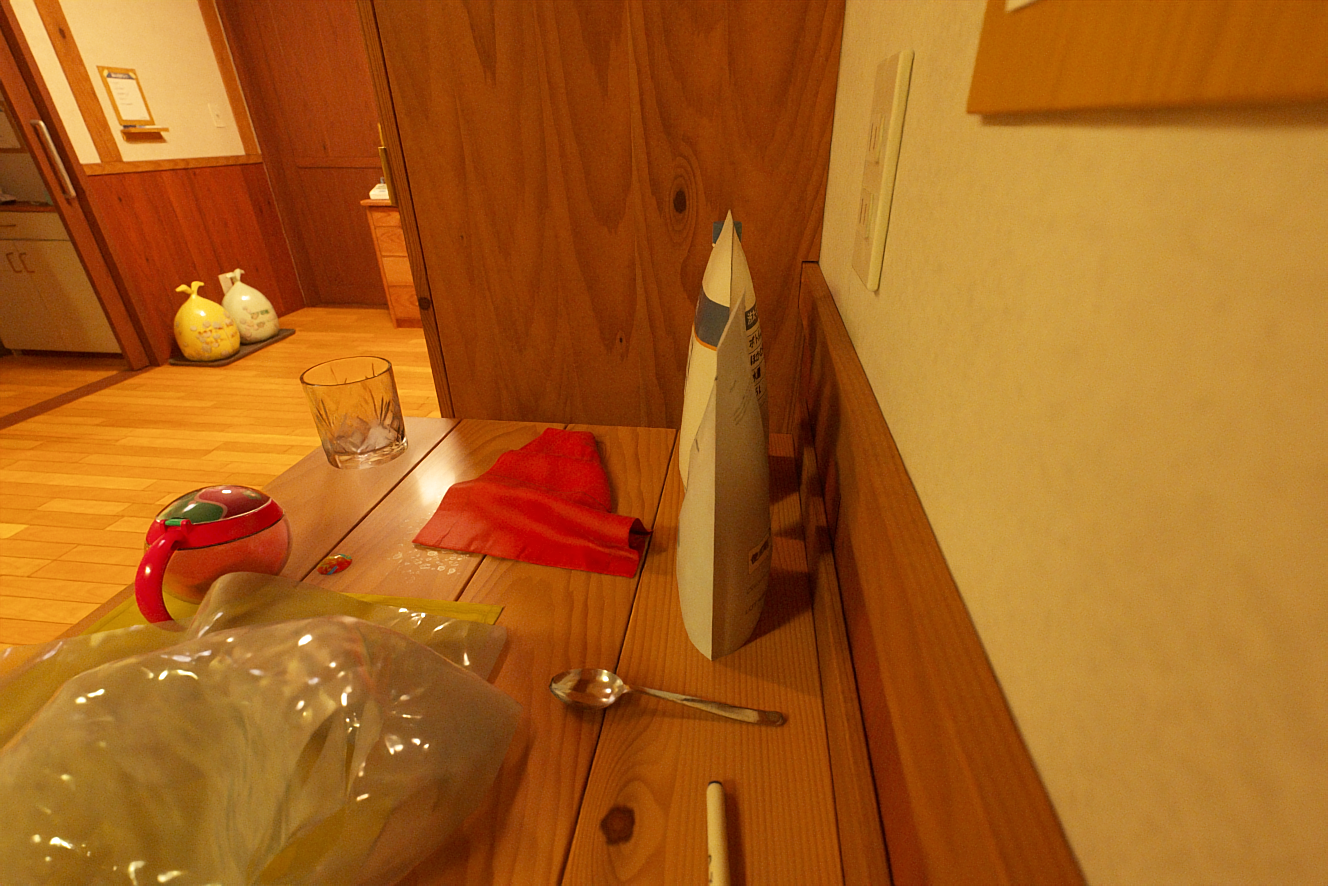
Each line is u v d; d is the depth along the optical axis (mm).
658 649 402
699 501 346
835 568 405
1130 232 122
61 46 2784
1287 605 84
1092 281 135
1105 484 126
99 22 2947
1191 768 100
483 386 802
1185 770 101
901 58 302
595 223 686
